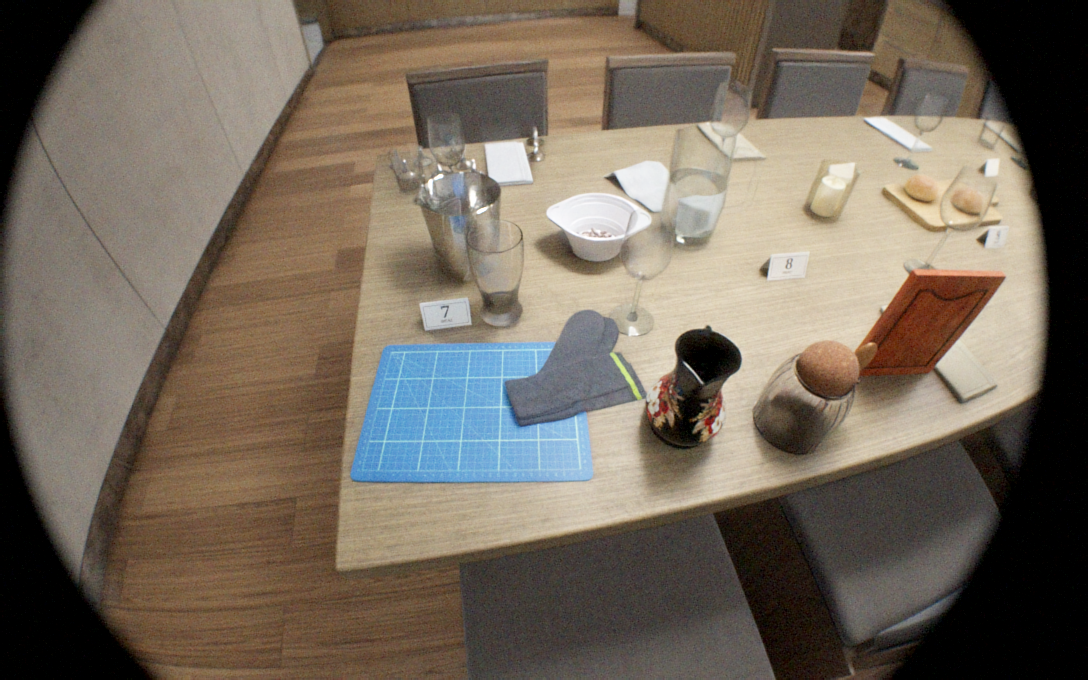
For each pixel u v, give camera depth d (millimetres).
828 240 863
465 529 507
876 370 623
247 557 1155
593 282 795
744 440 573
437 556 488
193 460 1362
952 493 746
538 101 1400
